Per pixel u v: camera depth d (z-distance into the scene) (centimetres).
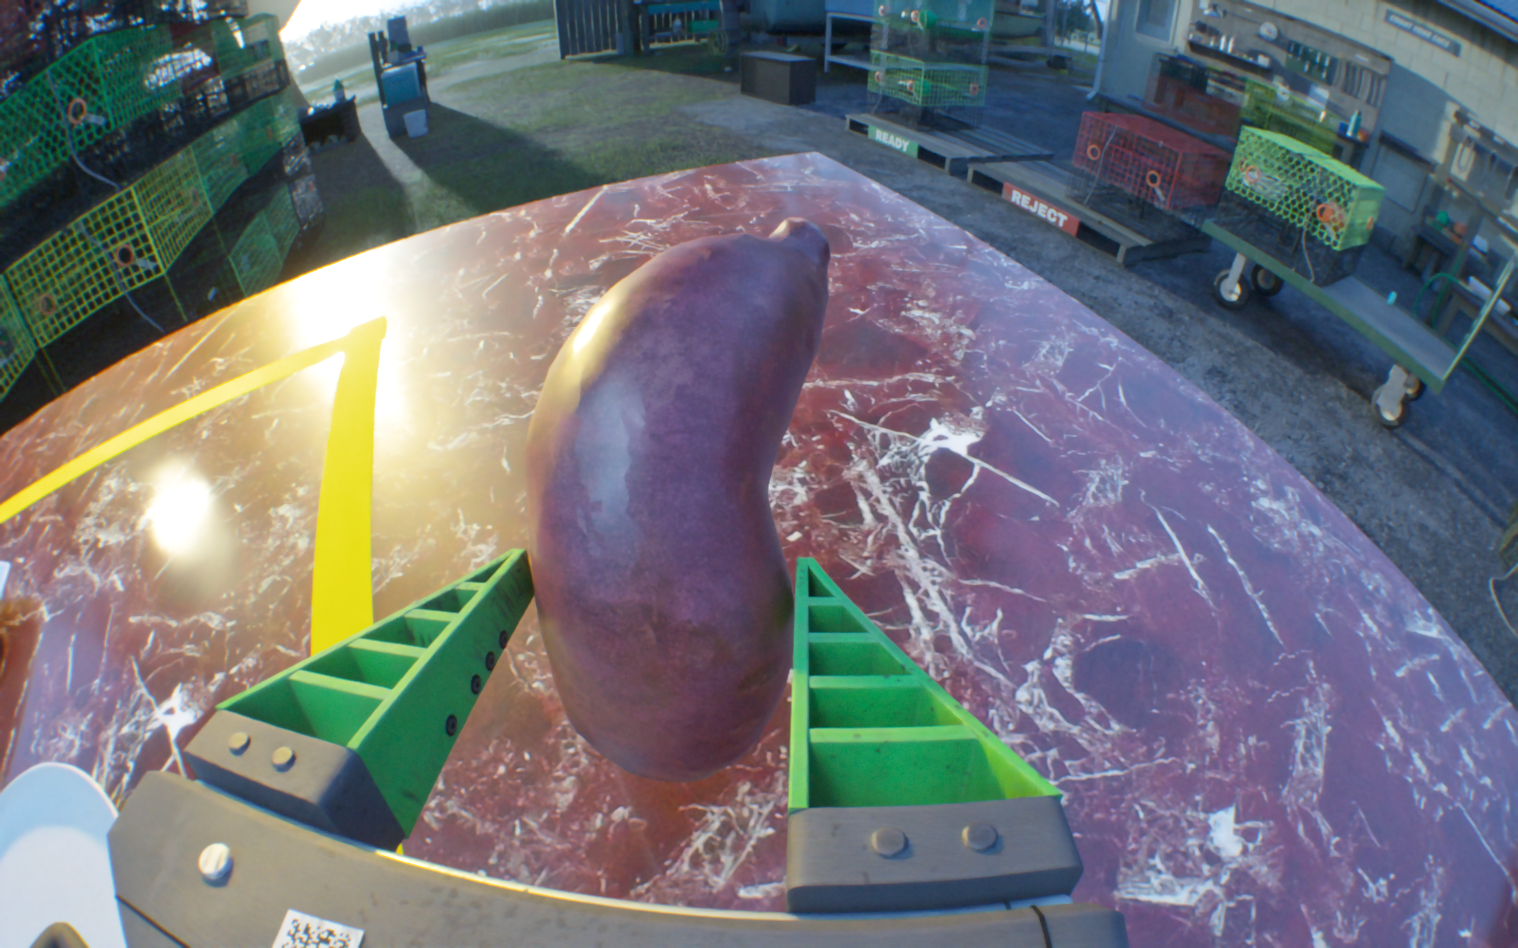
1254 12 410.9
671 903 17.7
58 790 13.6
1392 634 23.8
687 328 13.6
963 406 36.7
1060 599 26.8
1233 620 25.5
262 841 5.4
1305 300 272.6
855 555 28.6
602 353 13.3
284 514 29.4
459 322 43.9
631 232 55.1
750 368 14.2
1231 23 441.5
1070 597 26.9
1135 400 37.9
